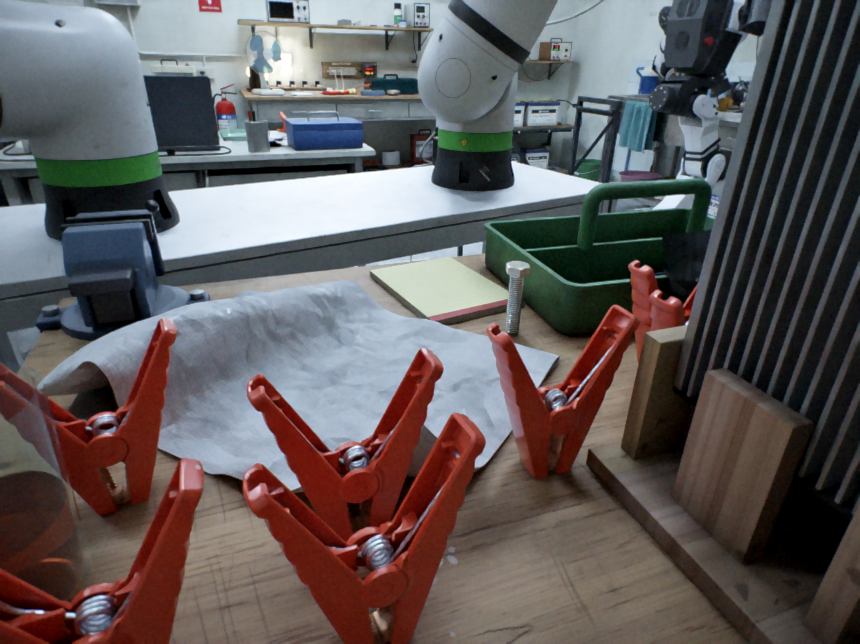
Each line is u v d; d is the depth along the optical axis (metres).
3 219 0.743
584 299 0.450
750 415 0.231
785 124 0.215
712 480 0.256
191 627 0.228
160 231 0.704
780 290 0.232
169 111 1.762
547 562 0.260
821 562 0.249
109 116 0.628
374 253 0.766
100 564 0.255
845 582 0.203
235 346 0.386
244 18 4.092
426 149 4.696
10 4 0.561
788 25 0.213
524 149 4.969
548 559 0.261
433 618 0.233
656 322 0.322
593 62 4.827
